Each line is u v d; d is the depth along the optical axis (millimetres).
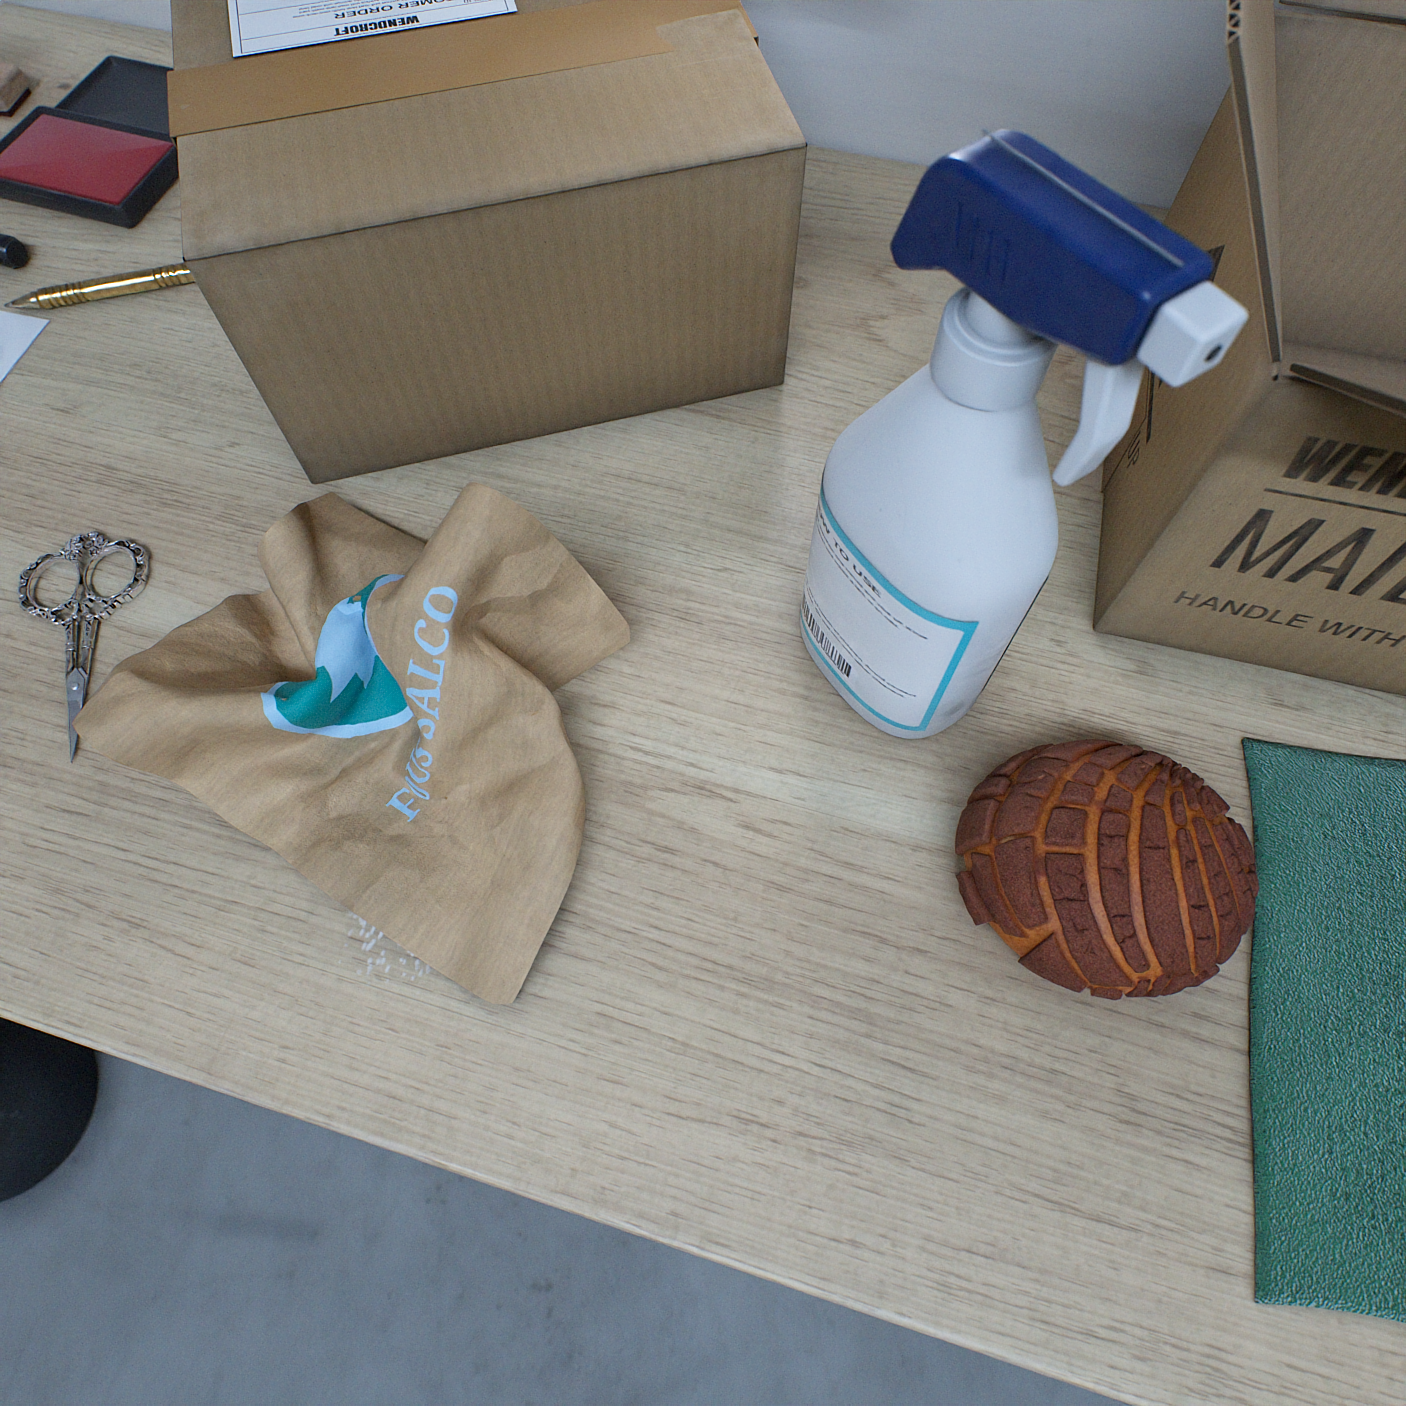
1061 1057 365
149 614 457
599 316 446
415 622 359
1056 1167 348
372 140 398
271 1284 1103
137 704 358
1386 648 406
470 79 416
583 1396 1054
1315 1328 325
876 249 570
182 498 489
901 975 379
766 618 454
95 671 444
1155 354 221
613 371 478
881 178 599
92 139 600
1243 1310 327
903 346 534
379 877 388
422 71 418
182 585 465
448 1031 370
